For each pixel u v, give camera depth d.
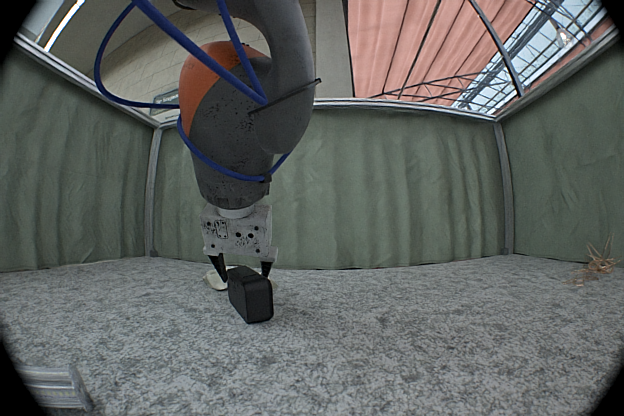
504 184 0.688
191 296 0.384
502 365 0.125
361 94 5.089
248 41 1.193
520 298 0.264
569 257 0.341
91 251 0.444
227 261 0.751
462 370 0.146
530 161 0.550
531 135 0.527
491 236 0.694
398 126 0.756
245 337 0.254
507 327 0.193
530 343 0.135
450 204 0.725
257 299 0.300
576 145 0.309
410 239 0.715
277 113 0.182
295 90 0.182
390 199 0.738
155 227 0.792
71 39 0.792
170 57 1.273
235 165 0.222
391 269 0.679
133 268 0.506
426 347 0.211
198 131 0.194
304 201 0.760
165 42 1.314
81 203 0.414
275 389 0.153
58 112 0.265
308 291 0.484
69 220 0.364
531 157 0.543
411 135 0.761
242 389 0.146
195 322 0.274
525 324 0.179
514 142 0.644
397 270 0.658
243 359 0.200
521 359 0.118
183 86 0.182
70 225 0.367
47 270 0.227
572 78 0.245
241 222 0.286
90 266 0.400
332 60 1.064
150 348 0.171
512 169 0.678
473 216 0.715
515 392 0.079
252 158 0.228
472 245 0.710
